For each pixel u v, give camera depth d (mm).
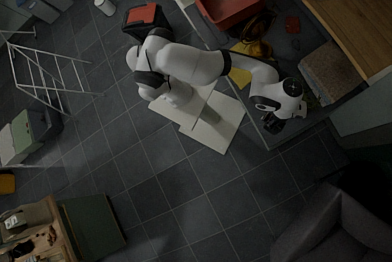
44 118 2958
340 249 1318
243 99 1249
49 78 3060
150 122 2434
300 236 1249
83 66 2862
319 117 1116
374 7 631
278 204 1949
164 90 1100
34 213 1464
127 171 2437
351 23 648
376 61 611
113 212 2385
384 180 1284
